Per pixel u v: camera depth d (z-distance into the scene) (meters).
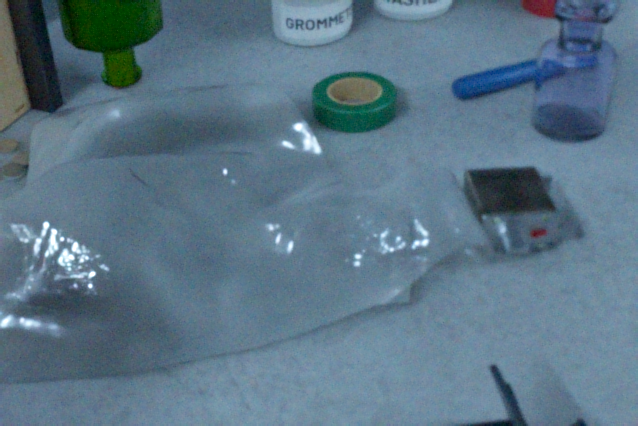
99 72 0.832
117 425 0.488
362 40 0.814
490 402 0.468
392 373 0.492
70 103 0.791
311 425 0.471
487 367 0.487
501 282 0.538
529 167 0.579
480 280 0.542
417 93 0.727
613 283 0.525
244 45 0.837
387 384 0.486
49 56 0.760
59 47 0.888
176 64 0.825
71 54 0.871
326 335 0.522
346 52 0.800
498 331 0.507
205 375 0.509
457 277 0.547
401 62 0.772
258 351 0.519
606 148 0.633
